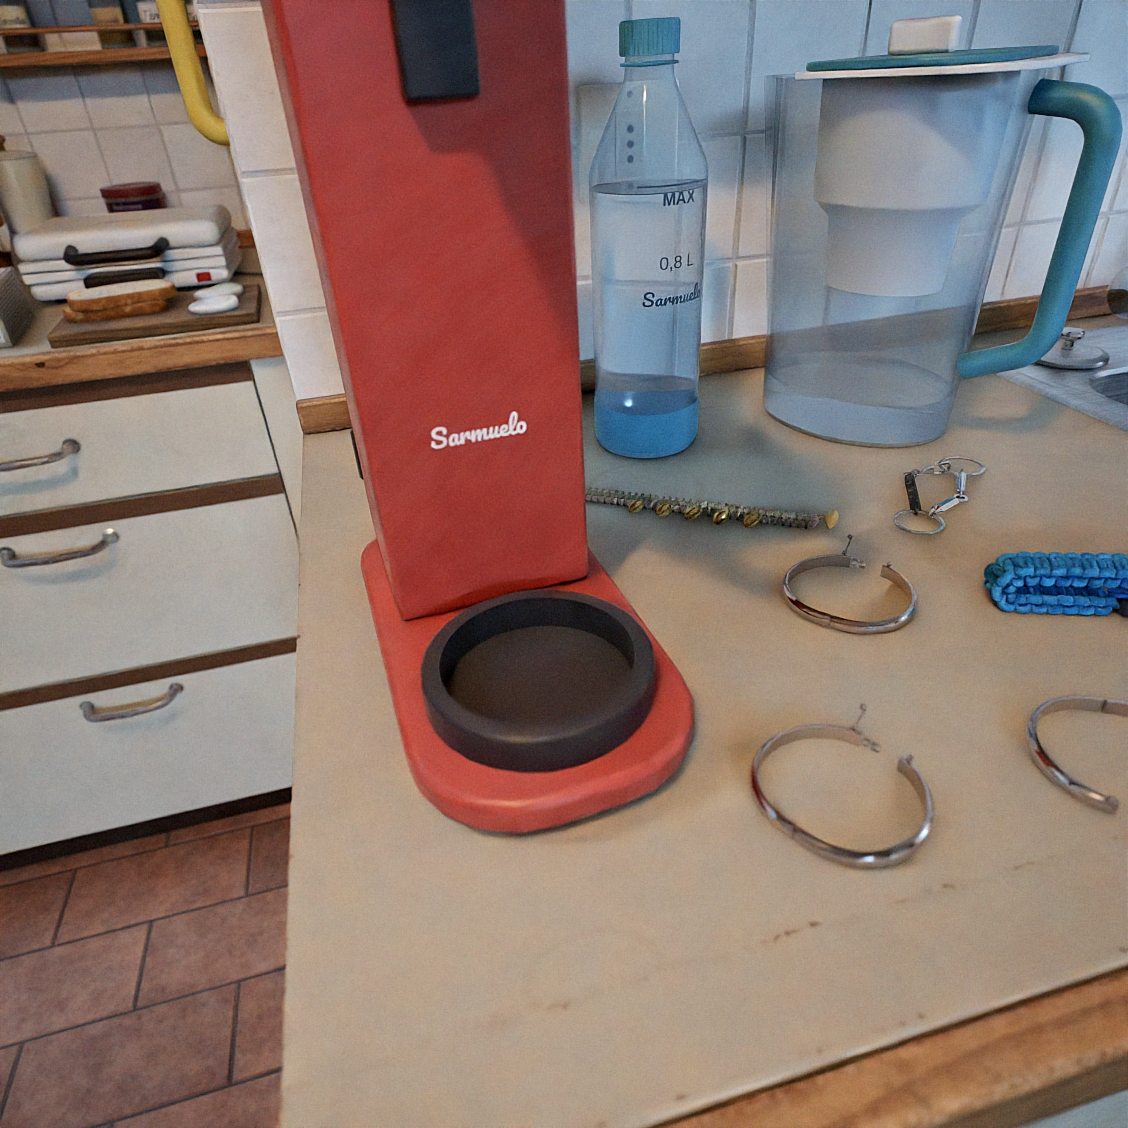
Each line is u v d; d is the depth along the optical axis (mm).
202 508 1072
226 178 1367
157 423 999
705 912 279
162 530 1074
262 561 1137
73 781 1251
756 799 313
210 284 1157
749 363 742
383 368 327
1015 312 791
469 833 313
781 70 624
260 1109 1045
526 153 304
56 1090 1079
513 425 360
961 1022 247
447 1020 253
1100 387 690
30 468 988
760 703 366
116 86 1264
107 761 1248
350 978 266
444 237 309
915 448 584
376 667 404
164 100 1289
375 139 285
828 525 489
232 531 1101
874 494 529
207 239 1108
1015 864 289
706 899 284
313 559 497
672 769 322
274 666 1236
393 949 274
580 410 369
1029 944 264
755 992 255
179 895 1324
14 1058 1118
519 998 257
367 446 343
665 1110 228
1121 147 737
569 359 353
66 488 1012
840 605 427
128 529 1061
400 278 312
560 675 357
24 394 941
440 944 275
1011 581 404
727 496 538
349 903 290
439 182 299
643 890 288
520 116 296
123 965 1225
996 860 291
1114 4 666
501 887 292
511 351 342
